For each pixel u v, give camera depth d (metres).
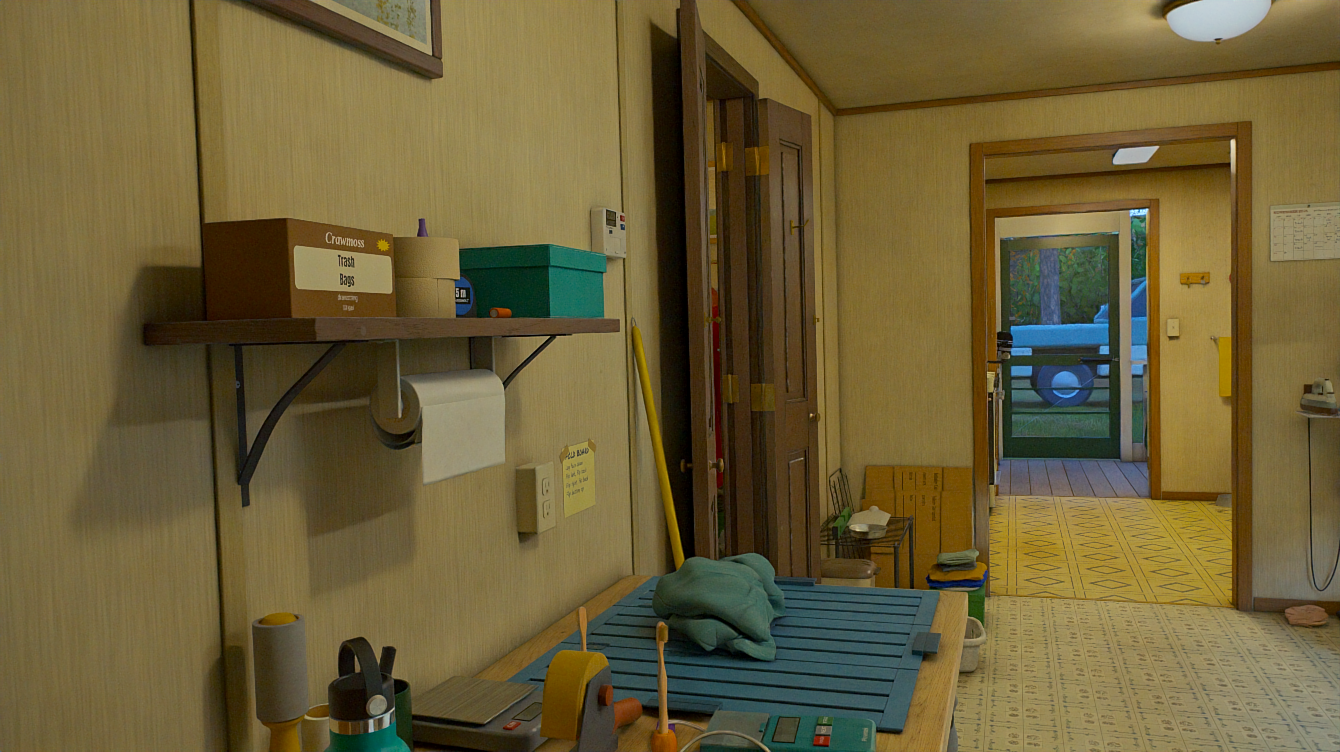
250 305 0.981
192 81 1.057
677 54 2.600
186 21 1.051
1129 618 4.369
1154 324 7.118
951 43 3.767
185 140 1.047
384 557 1.369
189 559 1.046
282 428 1.181
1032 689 3.561
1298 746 3.032
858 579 3.694
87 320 0.934
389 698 0.797
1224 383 6.955
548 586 1.847
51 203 0.900
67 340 0.914
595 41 2.087
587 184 2.039
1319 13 3.520
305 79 1.227
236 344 1.091
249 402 1.131
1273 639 4.033
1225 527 6.180
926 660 1.582
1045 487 7.842
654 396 2.404
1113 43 3.830
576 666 1.175
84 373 0.930
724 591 1.637
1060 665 3.800
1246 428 4.388
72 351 0.919
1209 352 7.030
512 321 1.294
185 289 1.045
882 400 4.878
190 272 1.052
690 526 2.658
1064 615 4.440
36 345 0.885
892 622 1.762
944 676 1.508
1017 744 3.103
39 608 0.885
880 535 4.002
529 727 1.276
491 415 1.356
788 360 3.462
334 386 1.272
